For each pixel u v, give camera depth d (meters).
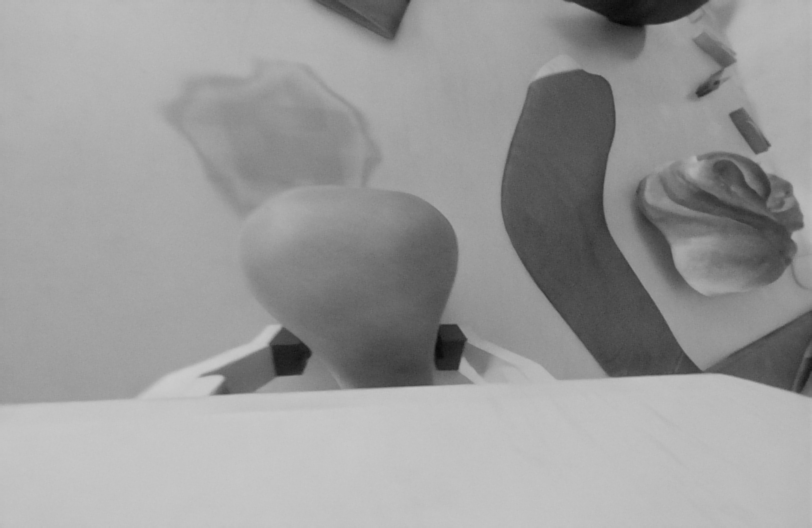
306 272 0.053
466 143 0.153
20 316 0.080
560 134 0.176
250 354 0.073
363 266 0.053
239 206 0.105
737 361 0.209
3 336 0.078
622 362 0.163
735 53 0.305
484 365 0.083
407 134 0.139
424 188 0.138
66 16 0.096
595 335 0.159
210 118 0.107
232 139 0.108
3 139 0.085
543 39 0.195
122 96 0.098
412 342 0.072
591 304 0.160
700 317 0.209
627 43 0.239
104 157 0.093
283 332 0.087
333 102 0.127
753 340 0.233
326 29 0.132
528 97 0.175
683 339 0.196
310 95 0.124
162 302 0.092
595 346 0.158
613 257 0.176
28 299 0.081
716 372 0.196
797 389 0.233
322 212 0.055
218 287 0.099
